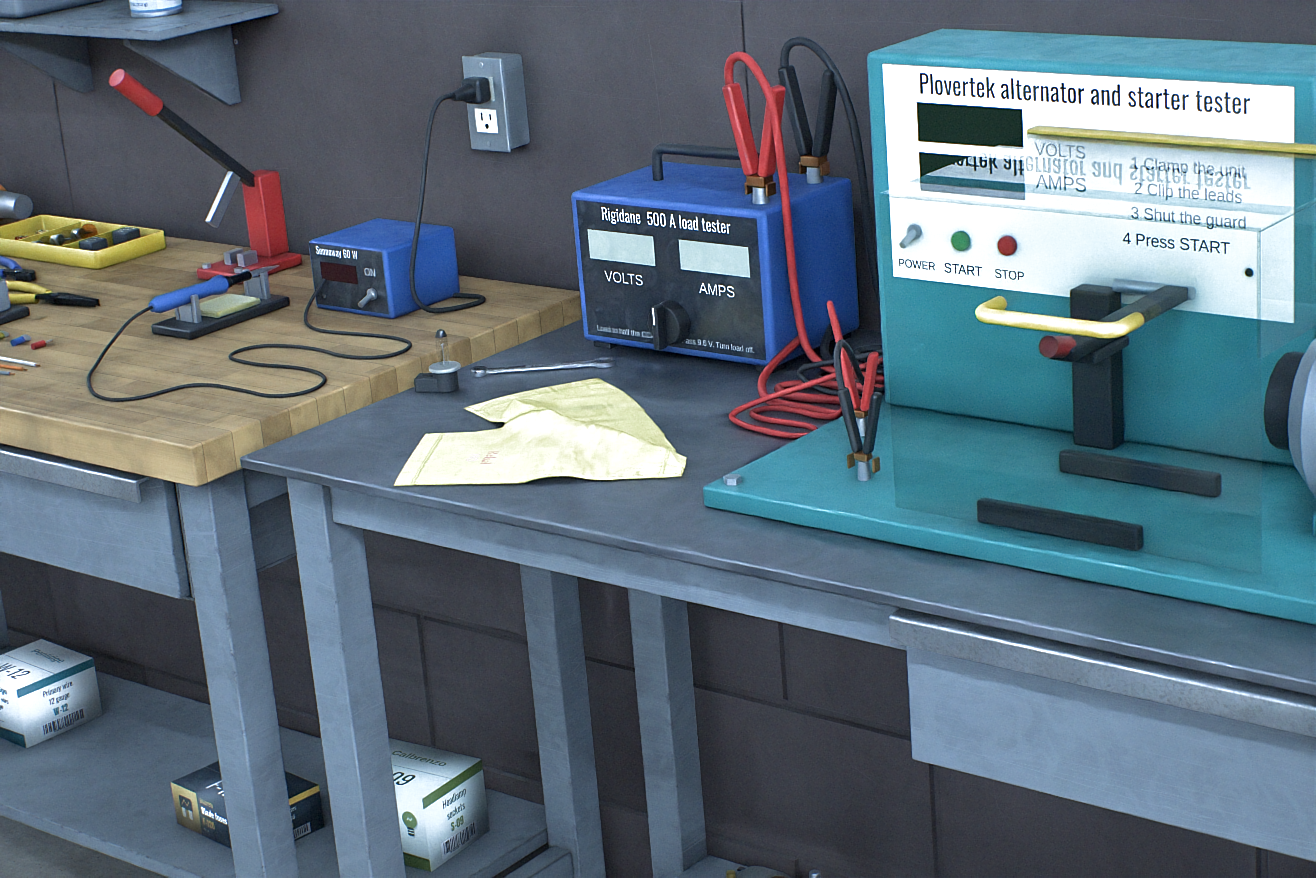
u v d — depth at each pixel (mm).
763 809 3074
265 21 3216
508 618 3261
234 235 3380
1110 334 1878
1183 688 1854
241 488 2614
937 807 2904
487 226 3077
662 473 2318
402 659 3419
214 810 3192
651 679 2973
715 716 3078
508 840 3150
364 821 2583
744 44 2751
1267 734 1856
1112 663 1889
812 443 2311
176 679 3763
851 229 2656
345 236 2966
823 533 2146
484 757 3373
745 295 2576
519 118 2970
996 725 2013
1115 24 2458
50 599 3913
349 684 2536
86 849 3685
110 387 2745
